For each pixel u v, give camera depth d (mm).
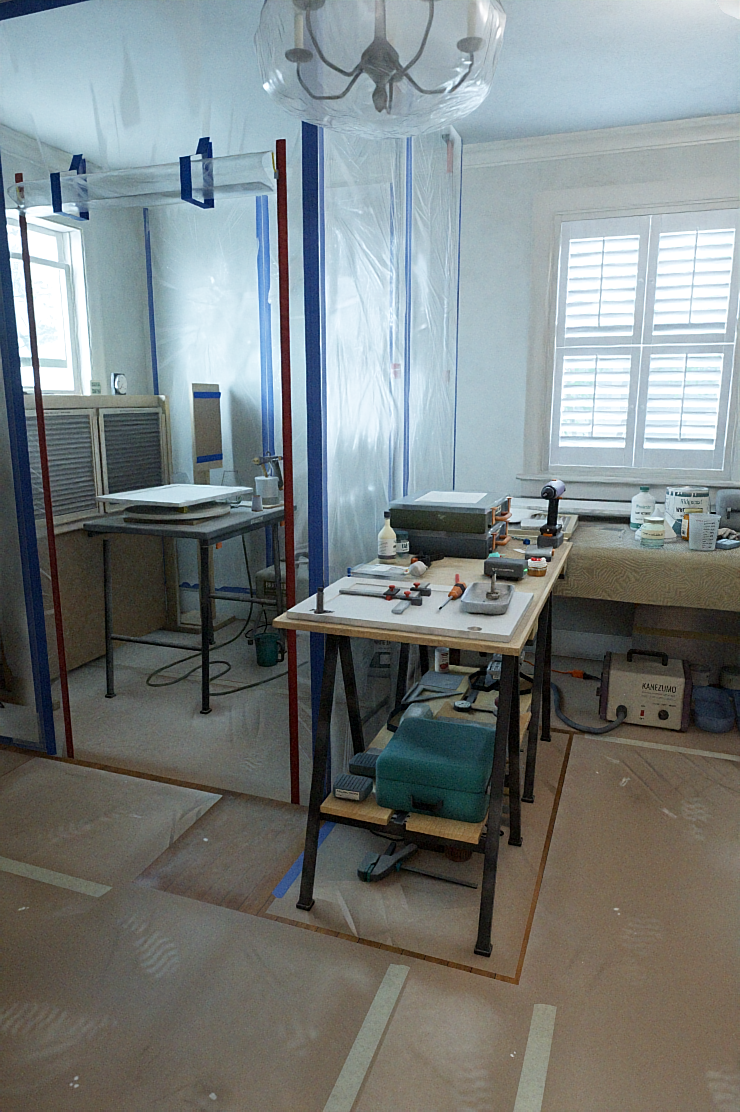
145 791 2544
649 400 3528
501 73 2742
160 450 4014
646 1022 1607
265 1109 1409
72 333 3962
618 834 2298
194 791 2544
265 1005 1651
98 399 3571
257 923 1908
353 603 1895
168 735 2968
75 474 3432
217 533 3058
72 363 3977
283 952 1808
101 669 3687
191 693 3389
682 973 1744
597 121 3218
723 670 3338
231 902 1989
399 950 1817
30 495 2587
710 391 3453
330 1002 1659
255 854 2198
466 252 3680
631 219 3408
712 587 2728
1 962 1775
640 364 3514
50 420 3265
